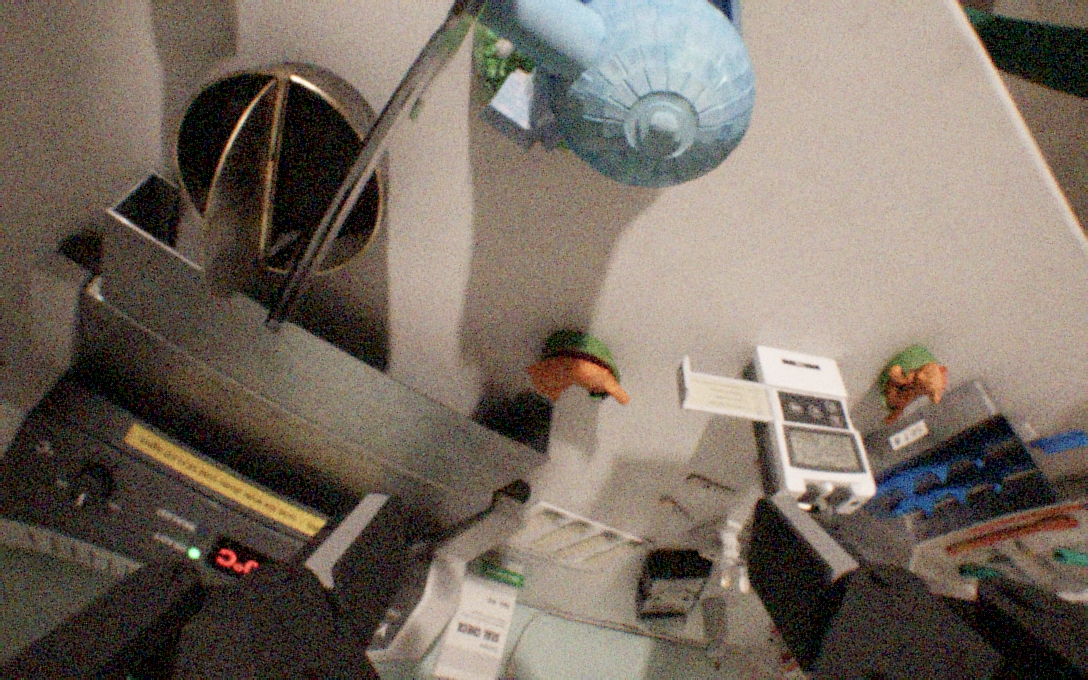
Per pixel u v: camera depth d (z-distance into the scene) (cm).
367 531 9.4
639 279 29.4
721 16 8.8
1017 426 34.1
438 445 34.0
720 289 29.3
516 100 18.7
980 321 28.6
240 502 35.5
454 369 36.1
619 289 30.0
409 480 37.8
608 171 10.1
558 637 71.7
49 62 22.6
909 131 21.4
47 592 39.7
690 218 26.4
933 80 19.5
